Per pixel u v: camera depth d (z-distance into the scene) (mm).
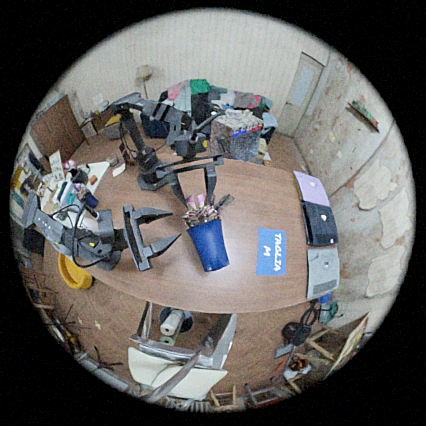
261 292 414
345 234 1009
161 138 1979
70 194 447
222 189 615
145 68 940
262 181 661
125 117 316
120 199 553
